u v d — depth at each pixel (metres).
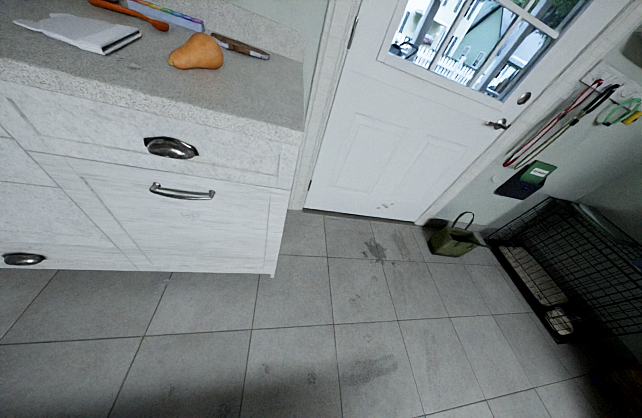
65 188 0.492
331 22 0.711
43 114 0.374
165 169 0.484
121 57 0.391
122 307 0.823
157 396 0.701
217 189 0.549
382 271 1.357
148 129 0.416
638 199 1.520
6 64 0.294
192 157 0.454
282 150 0.480
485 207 1.755
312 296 1.098
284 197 0.602
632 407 1.242
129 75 0.360
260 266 0.946
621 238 1.352
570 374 1.297
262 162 0.508
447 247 1.509
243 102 0.429
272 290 1.052
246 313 0.947
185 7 0.644
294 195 1.351
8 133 0.387
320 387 0.856
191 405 0.712
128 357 0.739
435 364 1.069
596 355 1.475
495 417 0.994
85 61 0.345
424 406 0.931
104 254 0.733
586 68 0.933
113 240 0.666
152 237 0.689
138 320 0.812
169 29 0.571
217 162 0.493
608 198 1.657
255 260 0.896
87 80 0.319
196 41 0.429
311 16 0.707
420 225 1.829
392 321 1.149
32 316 0.729
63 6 0.455
